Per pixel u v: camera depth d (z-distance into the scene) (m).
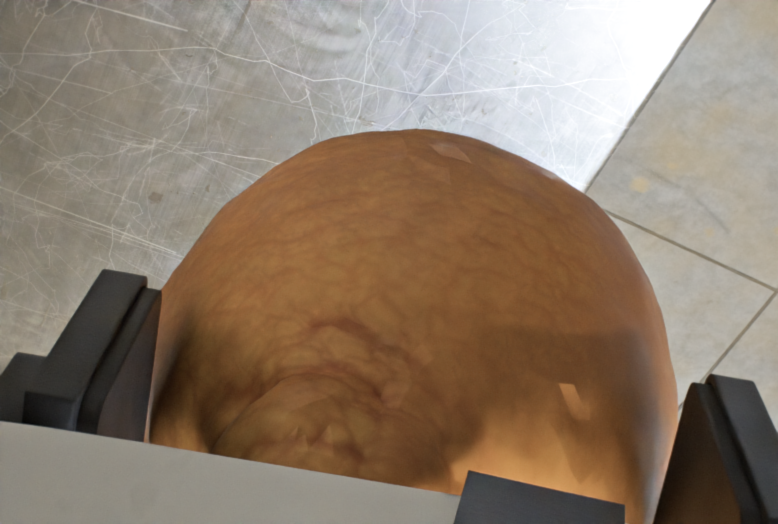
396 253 0.180
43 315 0.484
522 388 0.176
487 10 0.384
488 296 0.178
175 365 0.186
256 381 0.175
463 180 0.190
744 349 1.599
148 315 0.177
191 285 0.191
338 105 0.411
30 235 0.463
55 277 0.472
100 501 0.107
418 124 0.411
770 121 1.414
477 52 0.393
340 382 0.169
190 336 0.185
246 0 0.395
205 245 0.196
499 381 0.176
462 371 0.175
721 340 1.597
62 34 0.412
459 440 0.171
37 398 0.149
